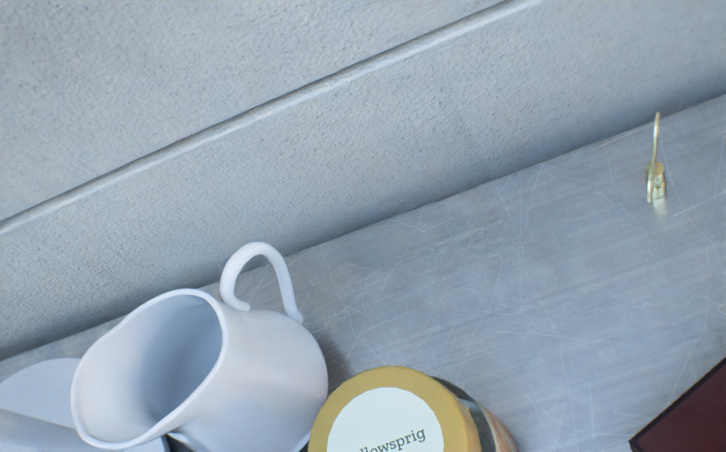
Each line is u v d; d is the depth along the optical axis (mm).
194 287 490
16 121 320
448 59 338
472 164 421
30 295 459
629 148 365
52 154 344
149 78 313
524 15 322
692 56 369
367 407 265
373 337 376
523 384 336
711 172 343
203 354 389
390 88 349
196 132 351
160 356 350
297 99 346
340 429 265
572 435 317
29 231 397
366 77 339
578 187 367
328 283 401
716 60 375
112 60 300
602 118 404
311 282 405
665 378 312
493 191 385
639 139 365
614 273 341
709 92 400
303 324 396
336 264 404
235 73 321
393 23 312
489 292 362
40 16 273
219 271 477
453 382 349
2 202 369
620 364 322
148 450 381
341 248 407
